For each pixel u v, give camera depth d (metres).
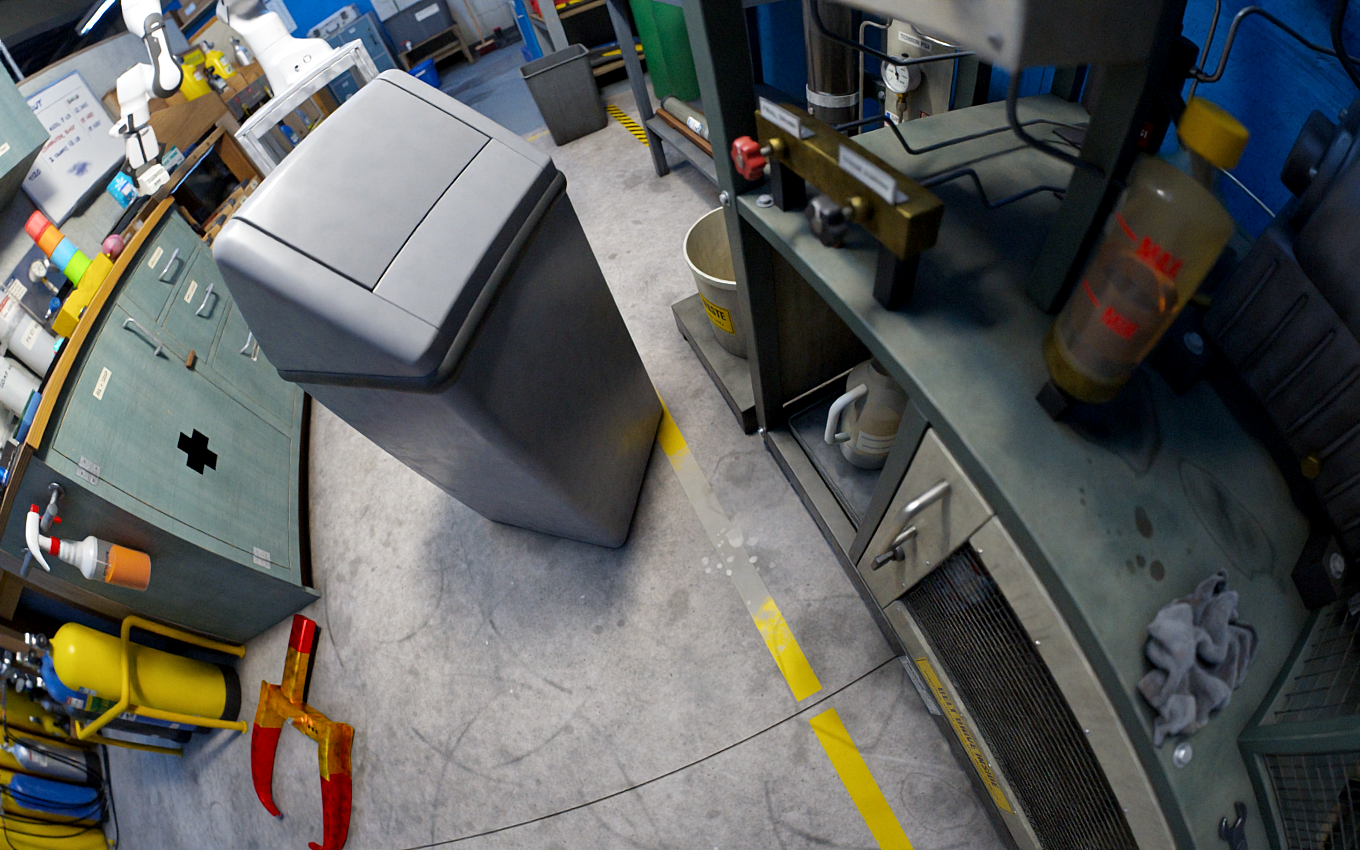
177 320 0.779
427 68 2.873
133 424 0.577
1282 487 0.223
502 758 0.812
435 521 1.094
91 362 0.470
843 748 0.734
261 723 0.817
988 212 0.413
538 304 0.587
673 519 0.994
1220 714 0.174
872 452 0.783
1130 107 0.172
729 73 0.357
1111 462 0.280
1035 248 0.382
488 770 0.802
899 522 0.372
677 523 0.988
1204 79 0.187
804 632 0.845
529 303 0.568
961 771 0.666
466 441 0.578
